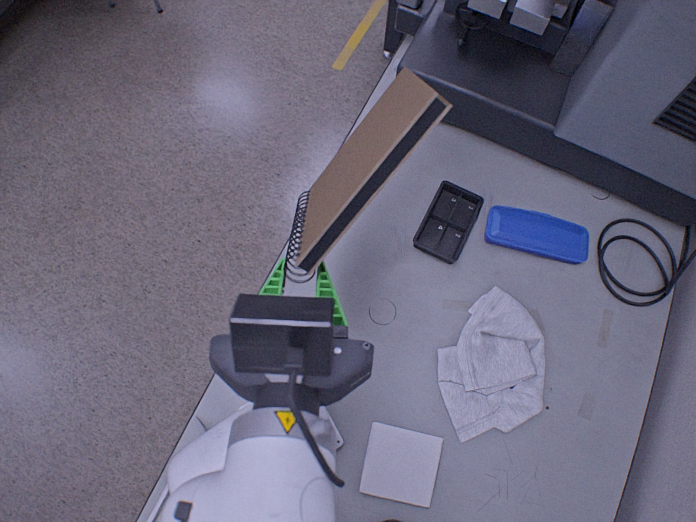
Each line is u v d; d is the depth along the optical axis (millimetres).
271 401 322
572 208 892
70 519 1417
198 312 1676
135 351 1621
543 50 876
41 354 1604
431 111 351
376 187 380
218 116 1968
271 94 2012
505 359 776
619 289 837
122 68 2056
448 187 880
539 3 677
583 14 727
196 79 2036
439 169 914
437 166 916
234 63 2070
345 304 817
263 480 267
